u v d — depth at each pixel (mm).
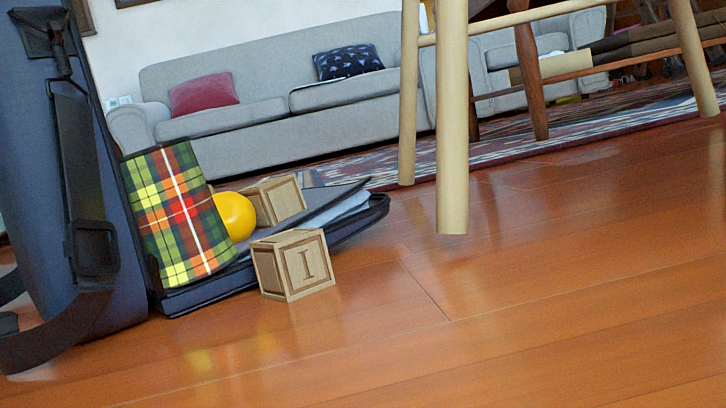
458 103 509
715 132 869
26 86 437
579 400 230
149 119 3149
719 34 1346
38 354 427
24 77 437
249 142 3213
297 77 3812
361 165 1959
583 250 429
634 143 958
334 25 3853
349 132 3254
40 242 441
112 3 3917
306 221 602
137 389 355
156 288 484
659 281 334
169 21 3962
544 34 3720
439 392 263
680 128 1014
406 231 659
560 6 931
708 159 670
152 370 383
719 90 1591
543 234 503
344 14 4056
